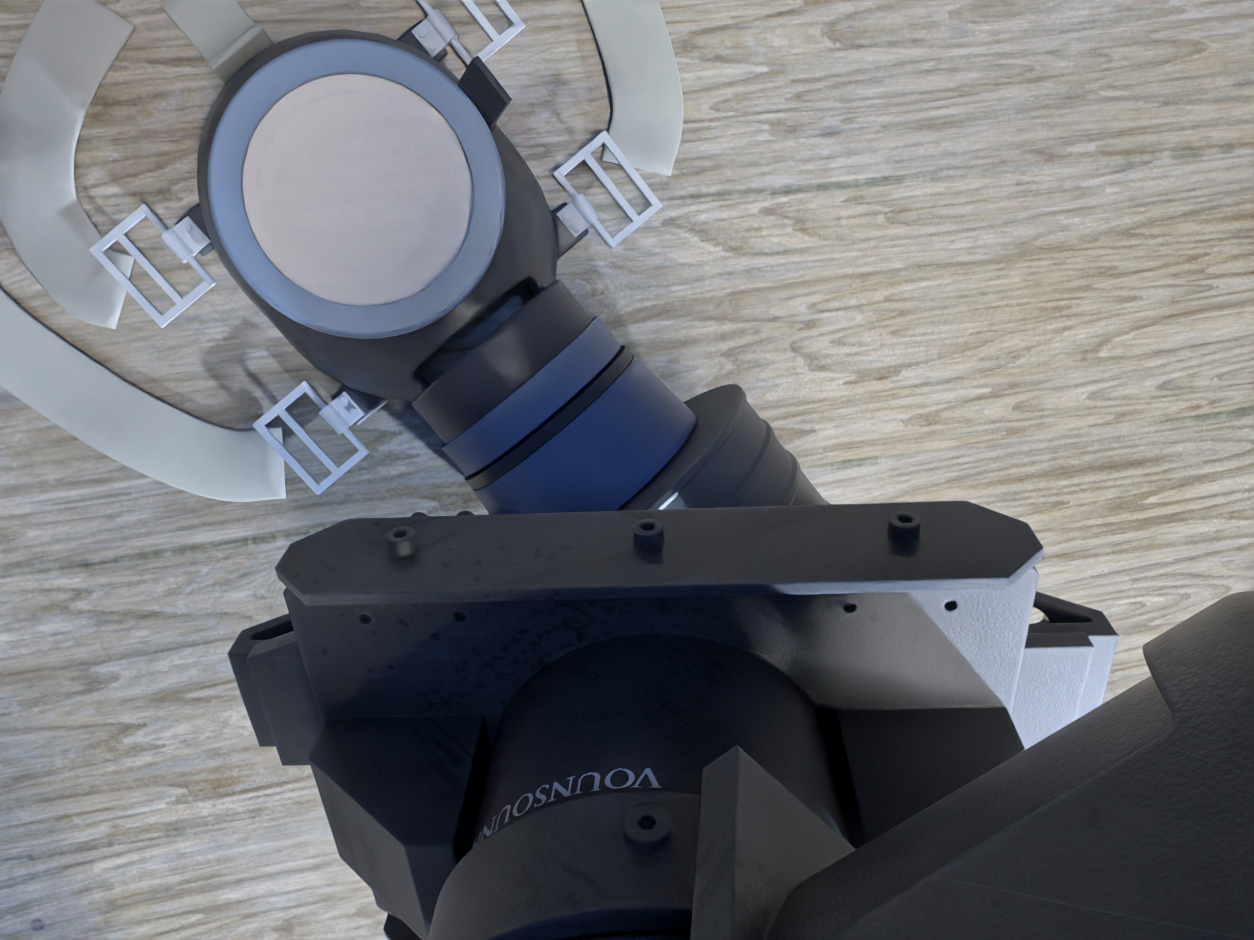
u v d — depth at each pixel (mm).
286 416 244
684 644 141
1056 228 274
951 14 260
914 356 273
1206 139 277
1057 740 73
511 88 245
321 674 150
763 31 253
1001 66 264
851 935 66
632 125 249
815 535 136
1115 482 289
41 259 232
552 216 248
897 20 258
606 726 127
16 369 235
